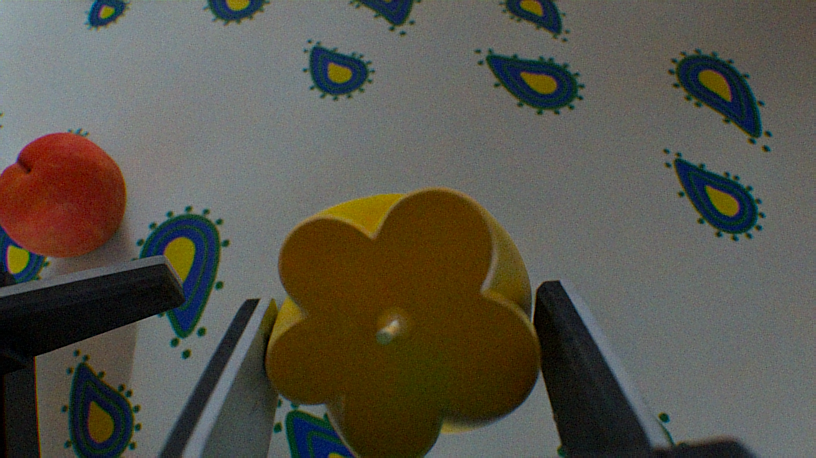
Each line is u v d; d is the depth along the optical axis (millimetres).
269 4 421
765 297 261
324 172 324
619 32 374
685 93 339
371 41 385
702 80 344
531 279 278
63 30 440
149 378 264
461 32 383
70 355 273
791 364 241
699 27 373
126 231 314
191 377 263
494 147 325
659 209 294
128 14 438
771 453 221
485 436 239
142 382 263
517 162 318
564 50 366
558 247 286
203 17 421
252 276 291
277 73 375
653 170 308
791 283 263
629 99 338
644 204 296
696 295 265
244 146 341
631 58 358
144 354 271
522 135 328
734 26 373
